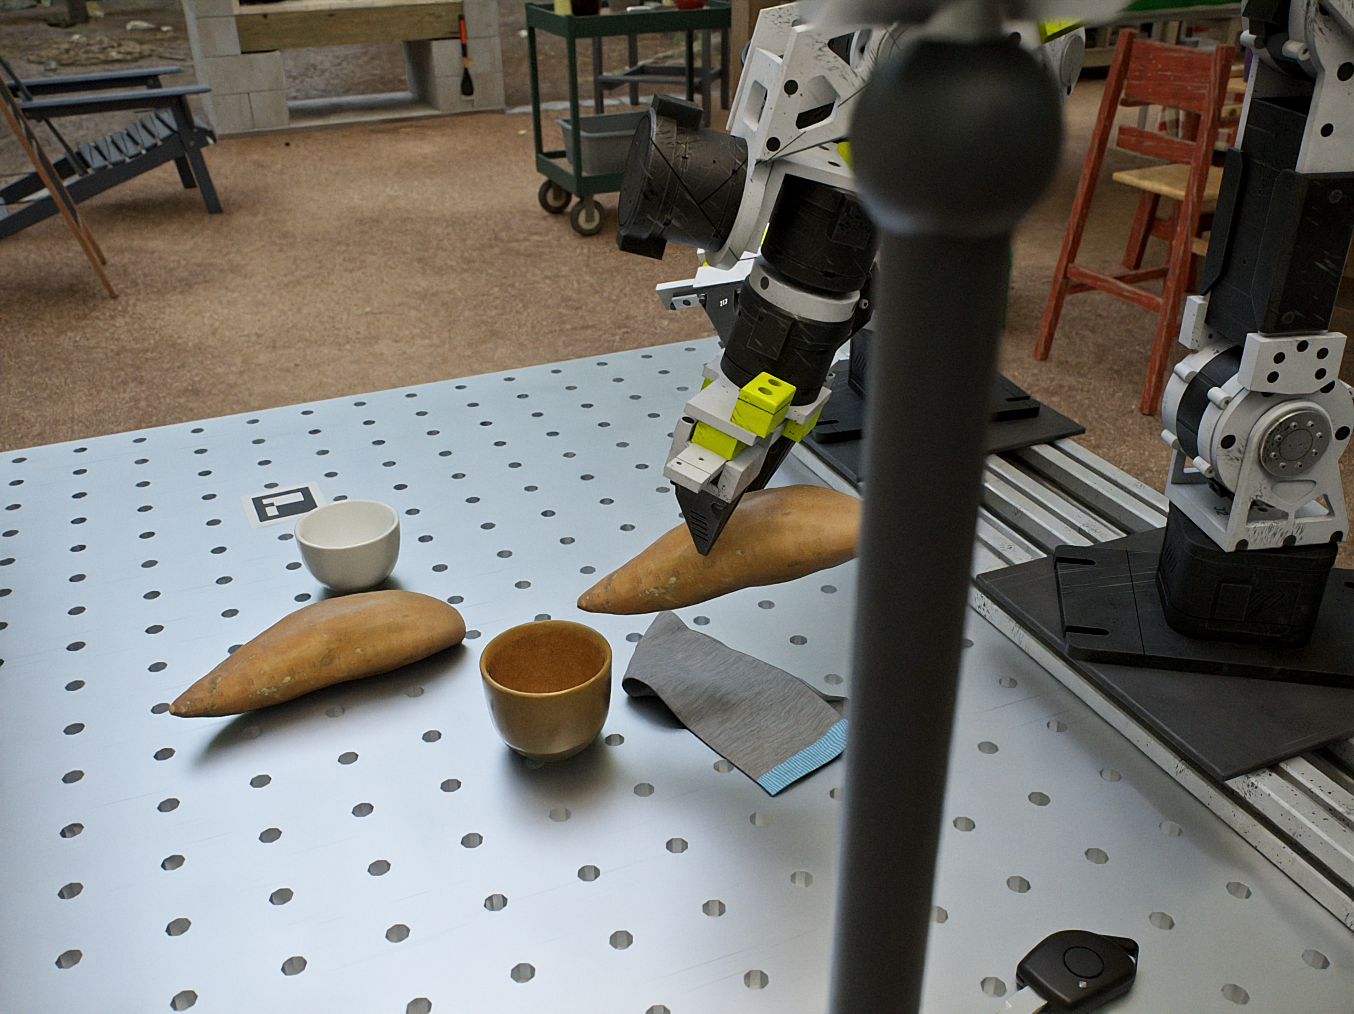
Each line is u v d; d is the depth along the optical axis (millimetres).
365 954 615
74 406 3450
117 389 3557
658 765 740
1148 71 3188
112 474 1098
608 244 4806
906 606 182
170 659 844
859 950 218
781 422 654
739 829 691
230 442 1155
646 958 611
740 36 4626
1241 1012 579
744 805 708
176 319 4082
